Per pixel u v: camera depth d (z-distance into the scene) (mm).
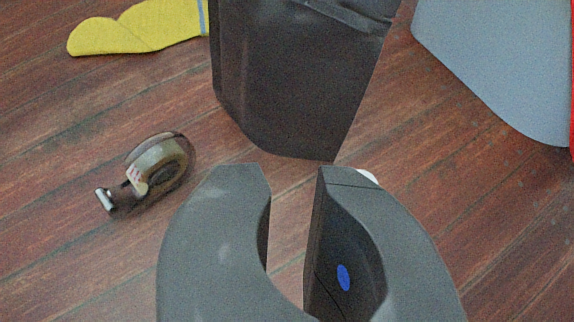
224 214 120
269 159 458
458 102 518
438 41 525
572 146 430
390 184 459
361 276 121
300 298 397
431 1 494
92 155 439
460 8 465
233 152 457
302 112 393
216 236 110
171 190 432
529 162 491
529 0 383
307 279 173
